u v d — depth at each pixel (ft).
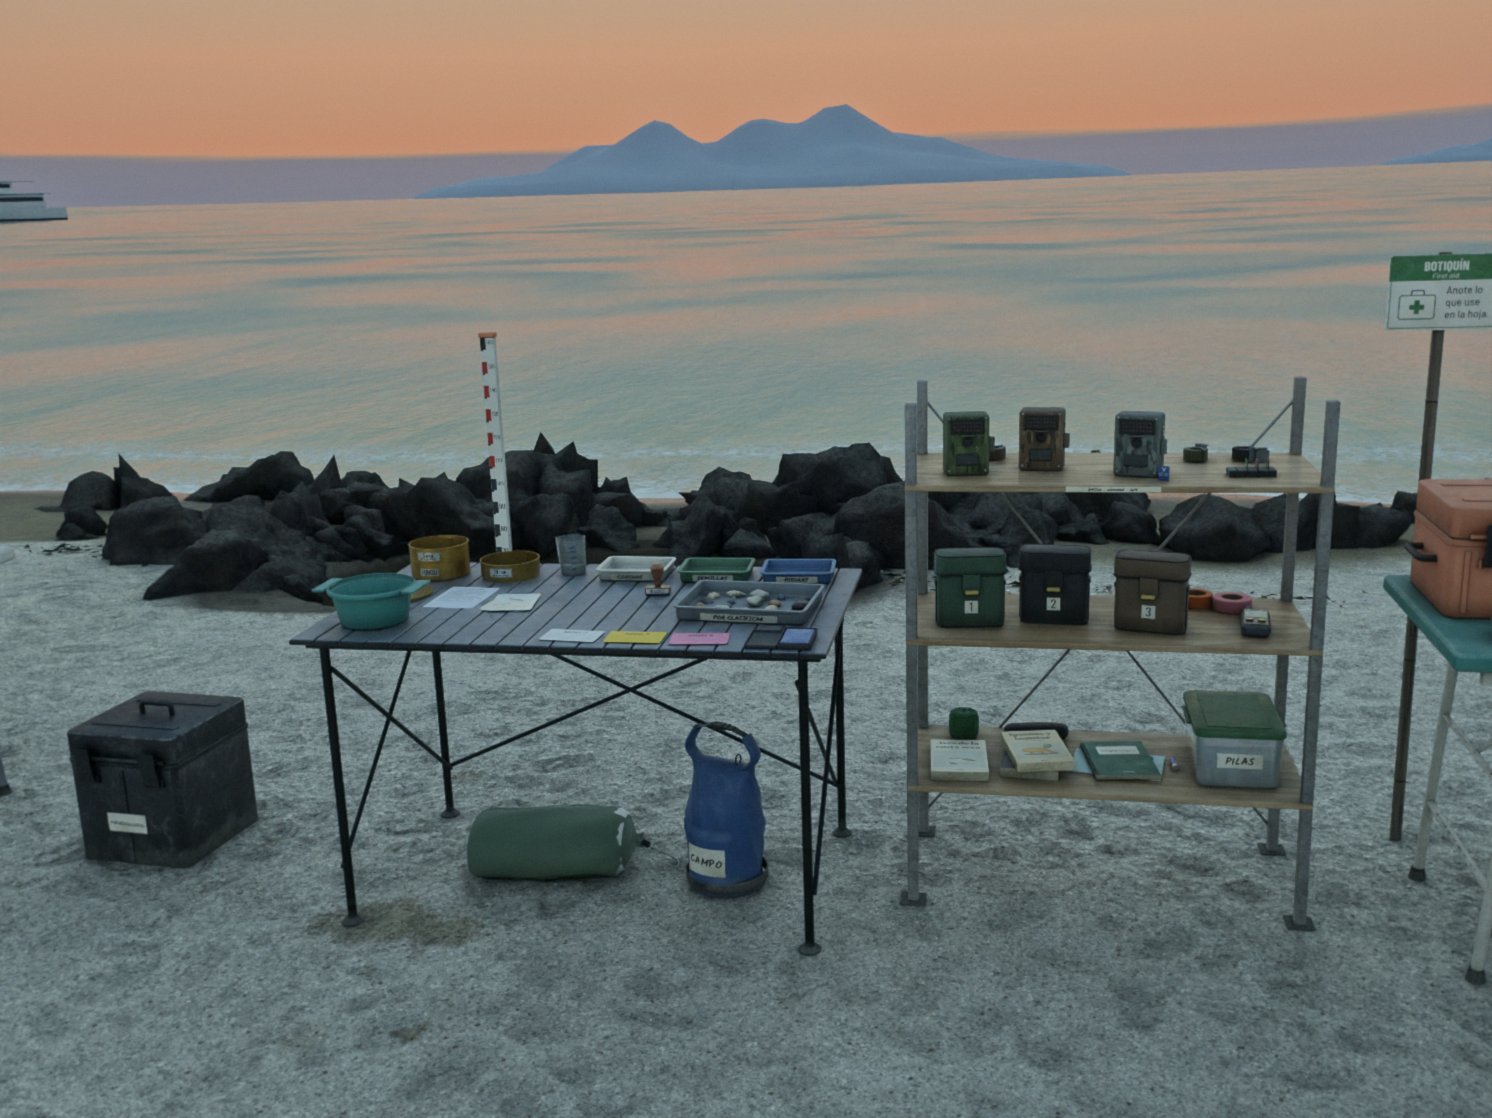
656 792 13.468
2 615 20.121
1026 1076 9.055
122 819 12.266
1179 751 11.521
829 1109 8.792
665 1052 9.420
